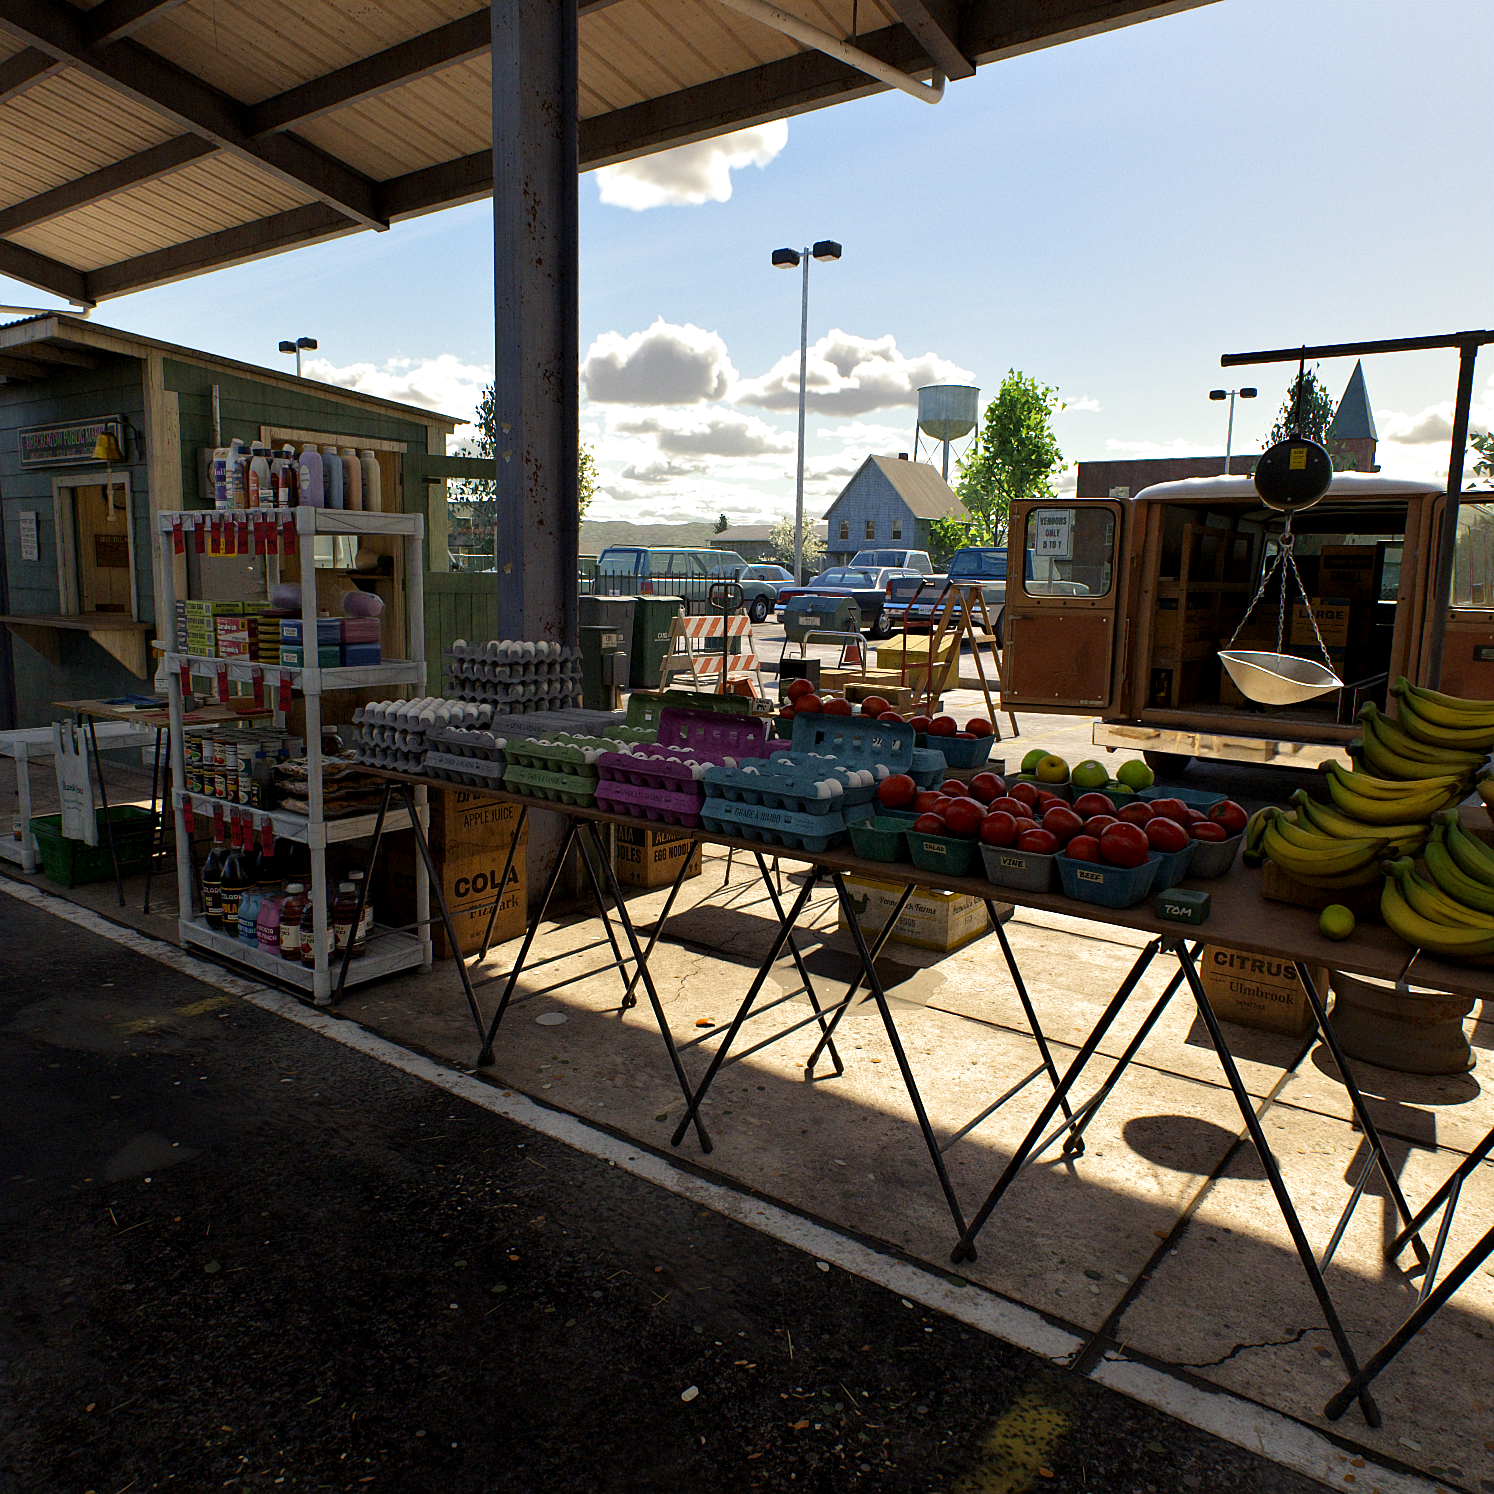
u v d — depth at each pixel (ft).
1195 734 21.330
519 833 11.884
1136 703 22.644
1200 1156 8.534
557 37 13.122
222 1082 9.389
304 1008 10.993
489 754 9.256
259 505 10.949
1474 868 5.661
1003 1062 10.115
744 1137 8.661
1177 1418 5.853
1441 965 5.480
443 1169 8.113
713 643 58.832
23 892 14.596
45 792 20.829
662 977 12.045
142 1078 9.430
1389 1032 10.224
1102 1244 7.377
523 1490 5.306
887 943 13.312
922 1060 10.120
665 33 22.065
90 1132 8.528
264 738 11.896
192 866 13.134
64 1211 7.490
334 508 10.733
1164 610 22.712
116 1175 7.941
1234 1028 10.996
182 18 23.926
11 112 29.210
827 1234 7.419
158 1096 9.123
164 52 25.363
